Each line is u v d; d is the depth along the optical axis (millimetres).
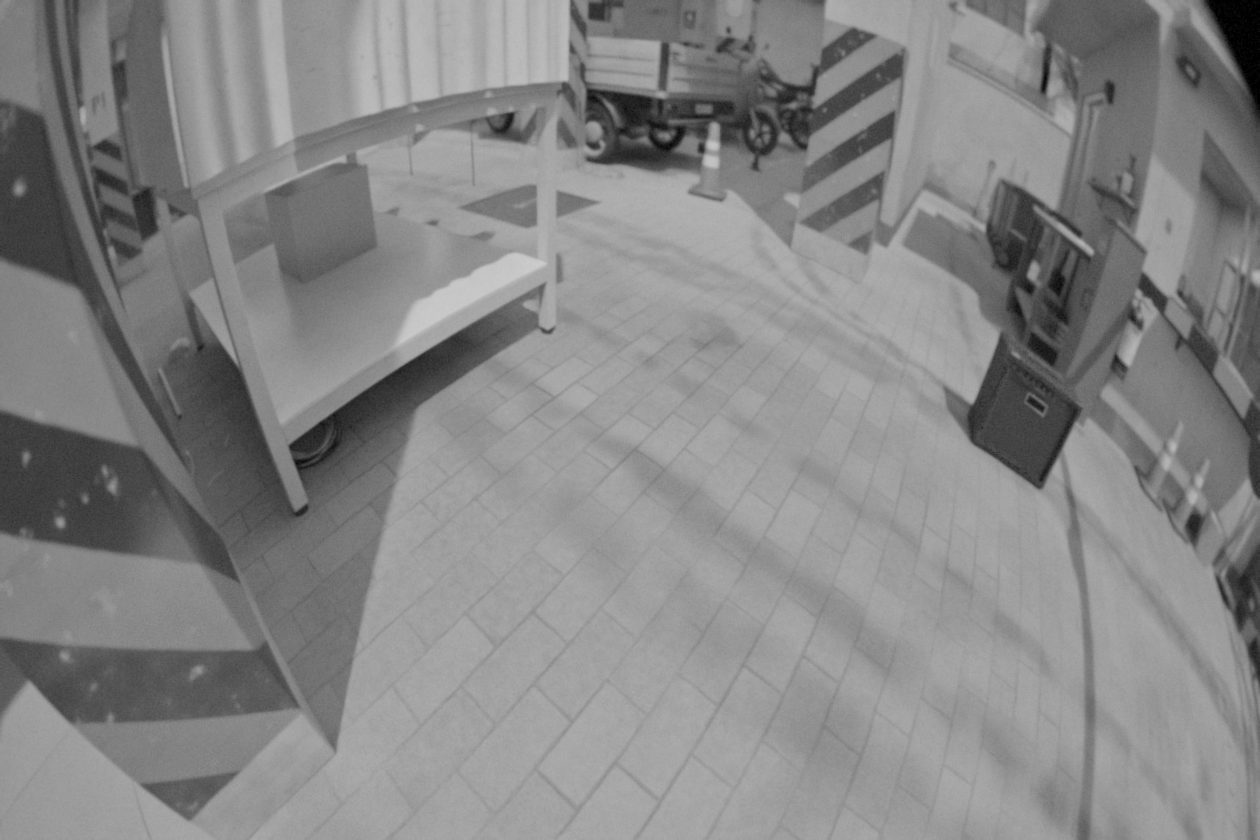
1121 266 1062
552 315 1639
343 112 753
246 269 1674
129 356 437
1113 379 1512
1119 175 1091
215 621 481
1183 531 1131
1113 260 1093
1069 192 2232
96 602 330
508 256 1541
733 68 3230
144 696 411
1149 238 955
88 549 310
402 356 1204
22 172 131
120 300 485
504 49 955
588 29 3637
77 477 282
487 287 1380
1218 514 887
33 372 210
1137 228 1011
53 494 260
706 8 6963
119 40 2697
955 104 4875
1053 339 1866
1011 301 2526
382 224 1852
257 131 631
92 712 343
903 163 2457
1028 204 2991
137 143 1051
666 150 4143
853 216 2098
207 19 430
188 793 504
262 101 598
